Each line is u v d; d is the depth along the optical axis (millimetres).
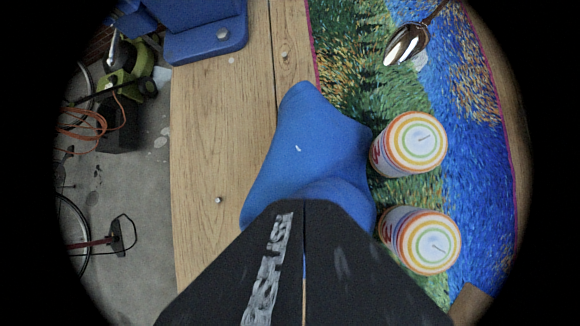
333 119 178
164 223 1239
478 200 206
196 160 267
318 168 166
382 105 234
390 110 232
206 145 266
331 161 170
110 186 1343
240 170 255
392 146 159
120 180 1331
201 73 279
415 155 153
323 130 169
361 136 200
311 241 69
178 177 269
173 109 281
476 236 203
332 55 250
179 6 231
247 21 270
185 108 277
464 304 185
